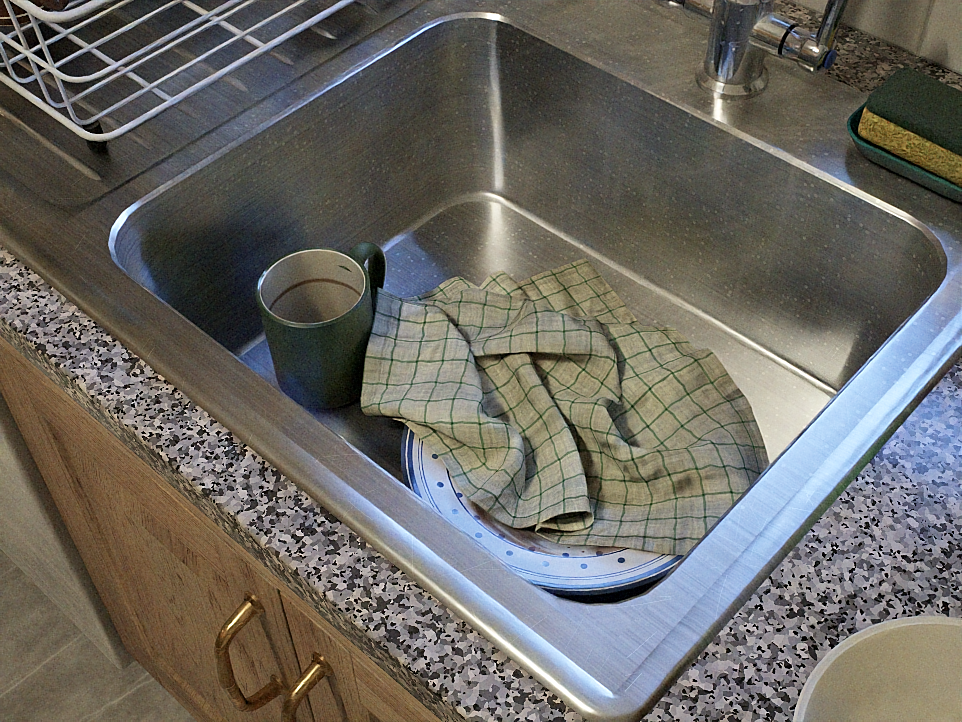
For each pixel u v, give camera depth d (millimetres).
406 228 1057
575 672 592
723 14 850
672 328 935
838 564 633
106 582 1271
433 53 981
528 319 898
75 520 1193
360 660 793
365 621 616
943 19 891
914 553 636
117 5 954
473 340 922
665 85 902
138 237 839
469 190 1084
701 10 872
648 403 883
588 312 988
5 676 1589
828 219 849
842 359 909
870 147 820
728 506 812
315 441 689
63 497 1169
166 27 977
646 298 999
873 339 875
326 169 950
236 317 951
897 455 678
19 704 1563
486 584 626
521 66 981
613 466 859
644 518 824
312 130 920
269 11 989
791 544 638
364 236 1022
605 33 948
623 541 805
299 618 836
